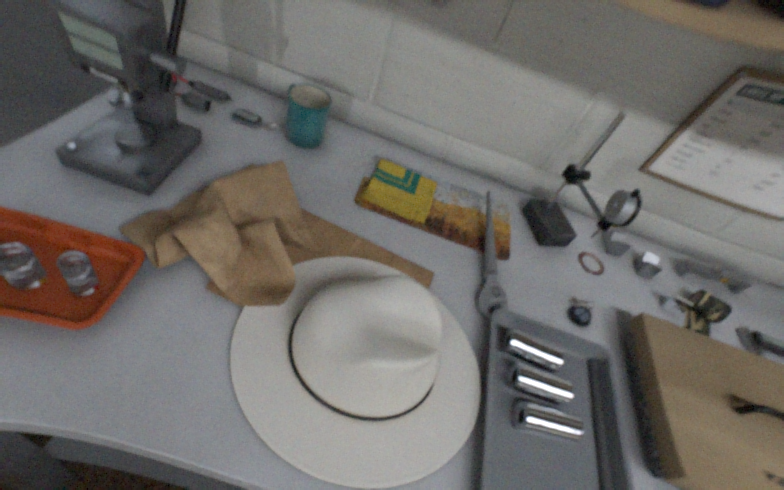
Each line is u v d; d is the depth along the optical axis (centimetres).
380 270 68.7
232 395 51.4
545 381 60.1
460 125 88.2
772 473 59.0
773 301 95.1
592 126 82.2
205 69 91.2
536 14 70.9
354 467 49.8
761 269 97.2
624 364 71.8
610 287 83.2
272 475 47.3
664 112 77.6
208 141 77.7
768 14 48.6
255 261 63.4
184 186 69.5
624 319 78.6
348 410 52.3
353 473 49.3
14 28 215.8
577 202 95.3
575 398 64.5
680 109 76.4
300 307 60.3
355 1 75.9
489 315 69.5
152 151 68.4
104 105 76.1
